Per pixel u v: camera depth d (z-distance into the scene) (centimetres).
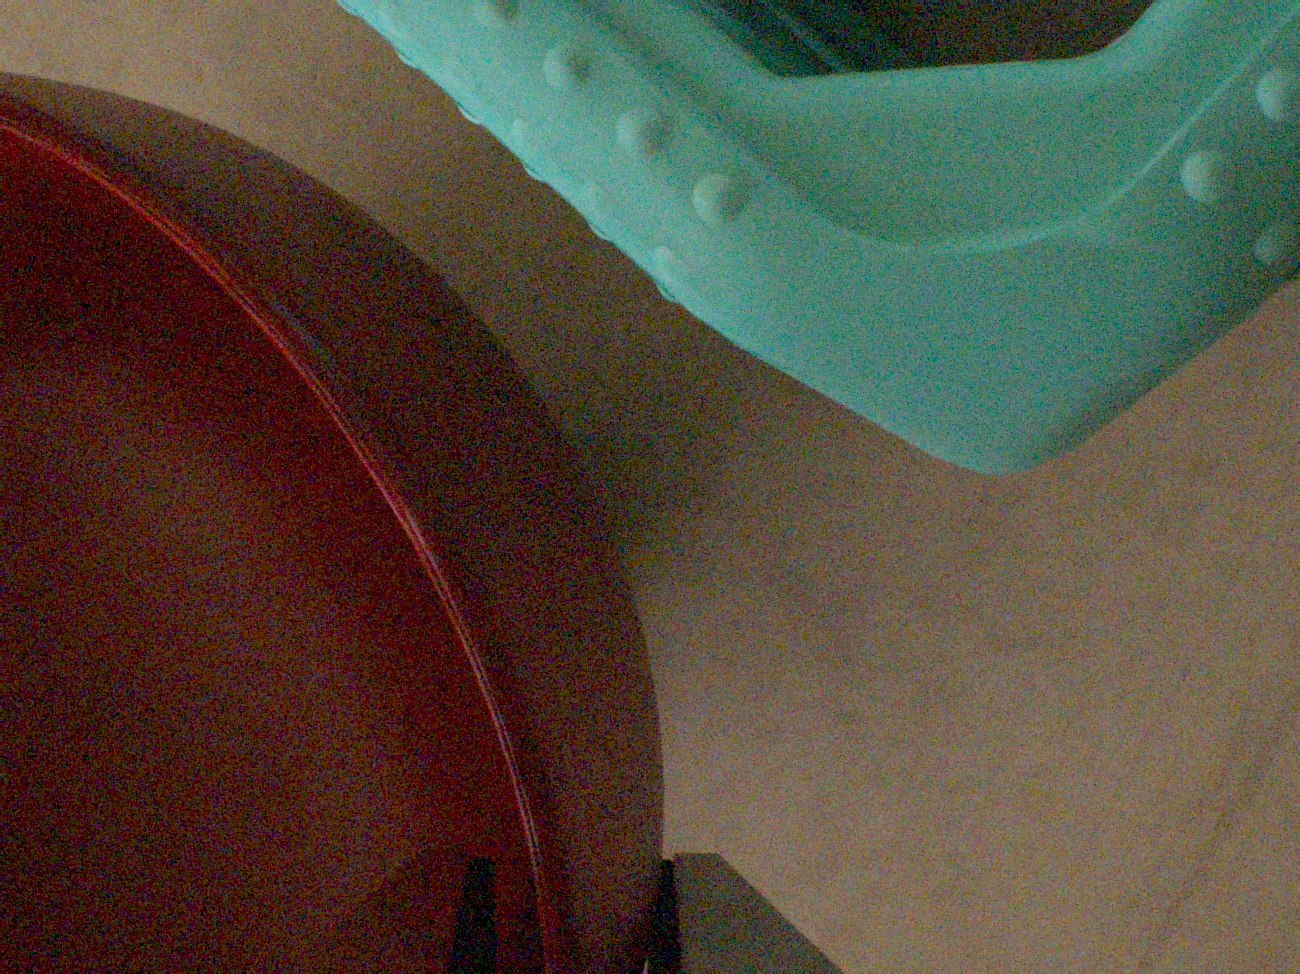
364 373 8.5
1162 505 13.3
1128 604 13.6
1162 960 14.2
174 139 9.5
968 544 14.0
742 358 14.4
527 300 15.0
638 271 14.5
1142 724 13.8
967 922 14.9
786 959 10.4
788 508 14.5
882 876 15.1
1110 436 13.4
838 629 14.6
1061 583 13.8
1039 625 14.0
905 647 14.5
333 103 15.2
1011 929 14.7
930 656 14.4
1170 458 13.2
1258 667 13.3
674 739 15.5
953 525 14.0
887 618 14.5
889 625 14.5
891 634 14.5
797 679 14.9
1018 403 5.2
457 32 5.2
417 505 8.3
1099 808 14.1
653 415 14.8
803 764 15.1
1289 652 13.2
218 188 9.0
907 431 5.7
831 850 15.2
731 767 15.3
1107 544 13.6
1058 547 13.8
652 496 15.0
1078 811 14.2
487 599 8.4
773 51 8.7
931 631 14.3
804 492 14.5
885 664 14.6
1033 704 14.1
